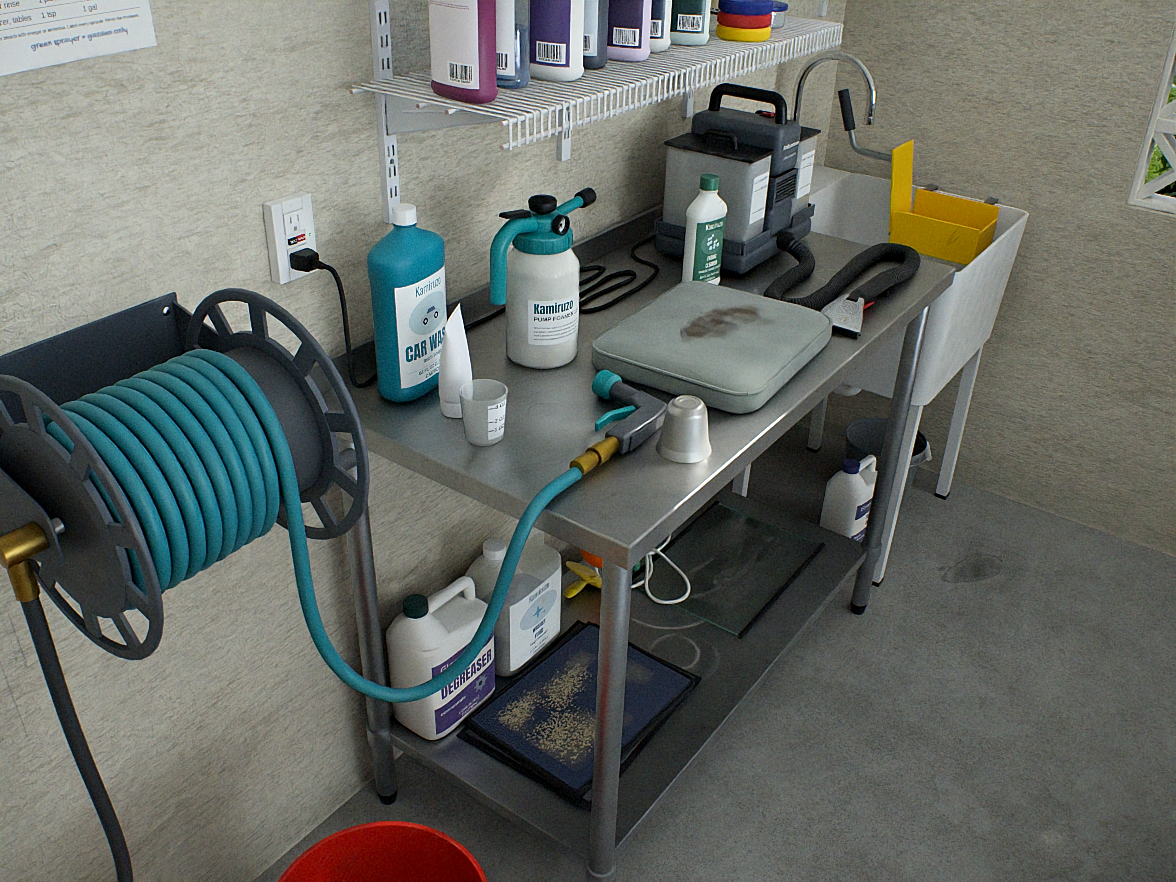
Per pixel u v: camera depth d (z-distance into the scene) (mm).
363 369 1649
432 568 2022
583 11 1455
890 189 2765
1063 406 2813
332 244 1541
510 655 2031
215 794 1719
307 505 1679
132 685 1497
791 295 1966
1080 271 2643
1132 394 2689
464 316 1812
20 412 1214
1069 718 2273
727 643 2168
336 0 1400
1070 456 2858
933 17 2602
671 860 1942
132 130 1221
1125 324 2629
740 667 2107
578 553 2494
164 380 1113
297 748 1859
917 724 2251
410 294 1488
